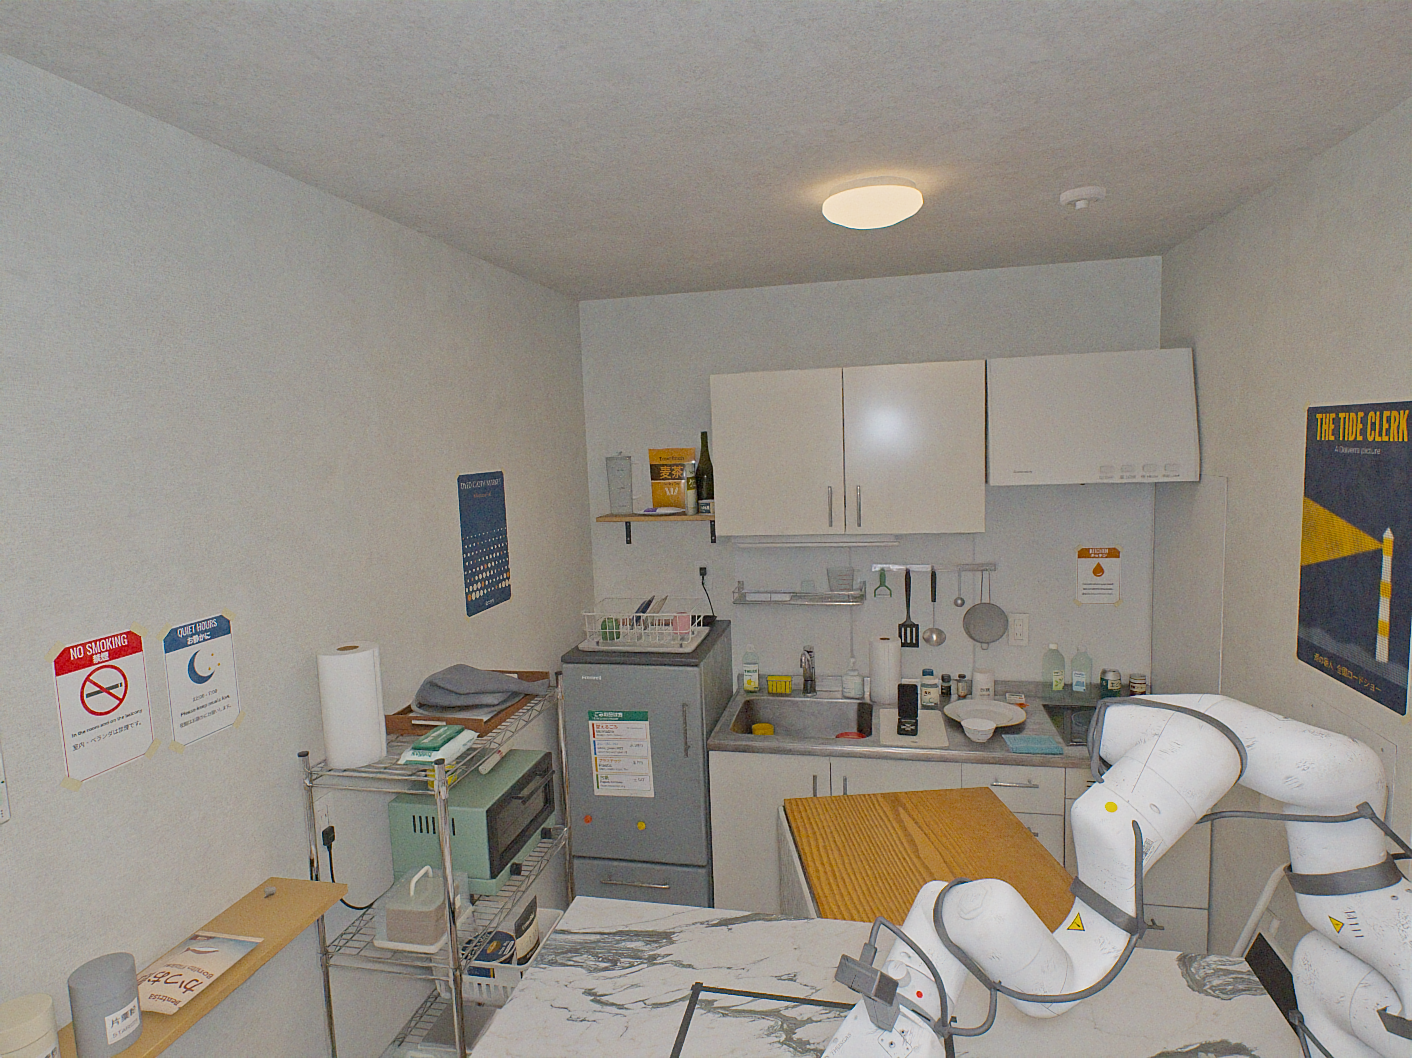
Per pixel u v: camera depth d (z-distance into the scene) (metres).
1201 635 2.420
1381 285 1.537
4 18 1.019
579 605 3.155
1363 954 0.818
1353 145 1.622
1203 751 0.784
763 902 2.681
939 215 2.119
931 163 1.705
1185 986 1.325
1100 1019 1.258
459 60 1.174
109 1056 1.099
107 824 1.235
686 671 2.625
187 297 1.390
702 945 1.480
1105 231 2.364
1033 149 1.643
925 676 2.919
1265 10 1.118
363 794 1.839
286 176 1.626
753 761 2.632
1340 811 0.806
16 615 1.110
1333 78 1.352
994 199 1.991
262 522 1.551
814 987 1.356
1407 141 1.456
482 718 1.806
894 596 3.051
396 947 1.620
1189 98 1.413
